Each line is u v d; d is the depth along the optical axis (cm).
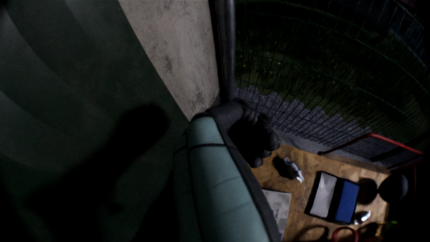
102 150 13.1
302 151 23.9
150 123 20.6
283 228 12.4
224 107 7.0
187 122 32.9
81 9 6.0
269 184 21.4
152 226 29.2
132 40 12.4
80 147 9.9
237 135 10.9
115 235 14.2
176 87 37.8
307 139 89.5
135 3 16.8
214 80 65.9
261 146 9.3
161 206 34.6
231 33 43.9
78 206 8.1
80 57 8.0
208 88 61.7
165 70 31.0
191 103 50.2
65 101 7.9
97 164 12.0
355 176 15.6
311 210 15.3
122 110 14.9
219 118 6.1
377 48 161.6
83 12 6.3
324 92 108.7
